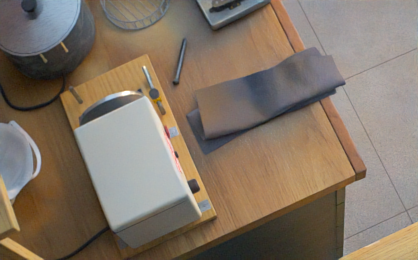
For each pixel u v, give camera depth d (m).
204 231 1.302
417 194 2.250
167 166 1.178
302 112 1.352
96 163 1.179
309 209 1.434
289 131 1.344
